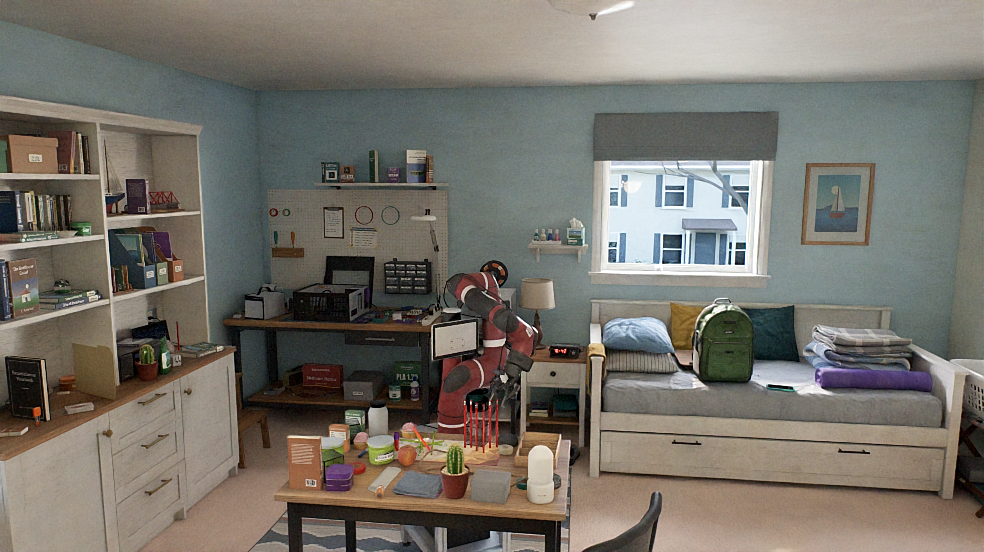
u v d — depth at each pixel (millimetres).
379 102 5034
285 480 4067
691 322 4752
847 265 4752
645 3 2610
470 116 4959
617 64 3955
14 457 2484
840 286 4778
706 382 4135
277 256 5219
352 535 2829
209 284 4572
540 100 4875
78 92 3361
